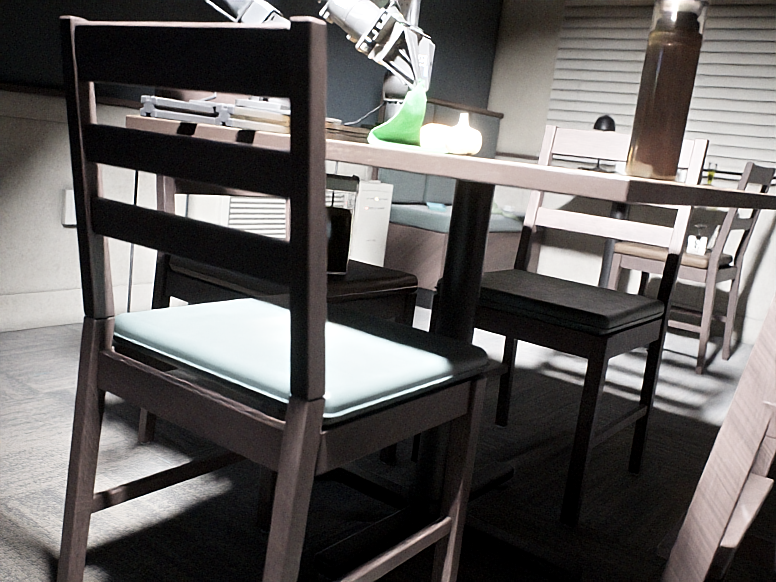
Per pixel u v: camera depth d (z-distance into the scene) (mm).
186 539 1407
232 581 1295
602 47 4138
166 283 1690
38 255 2571
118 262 2823
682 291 4031
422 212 3683
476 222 1406
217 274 1572
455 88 4333
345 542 1357
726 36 3764
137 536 1397
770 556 1358
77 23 935
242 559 1365
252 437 896
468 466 1183
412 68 1217
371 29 1190
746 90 3736
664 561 1544
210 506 1540
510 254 4177
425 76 1513
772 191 3727
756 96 3704
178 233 912
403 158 977
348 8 1222
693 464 2099
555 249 4448
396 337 1159
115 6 2607
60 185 2581
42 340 2485
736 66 3755
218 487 1625
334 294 1539
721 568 1001
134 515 1469
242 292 1541
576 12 4216
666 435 2310
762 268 3789
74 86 962
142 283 2926
